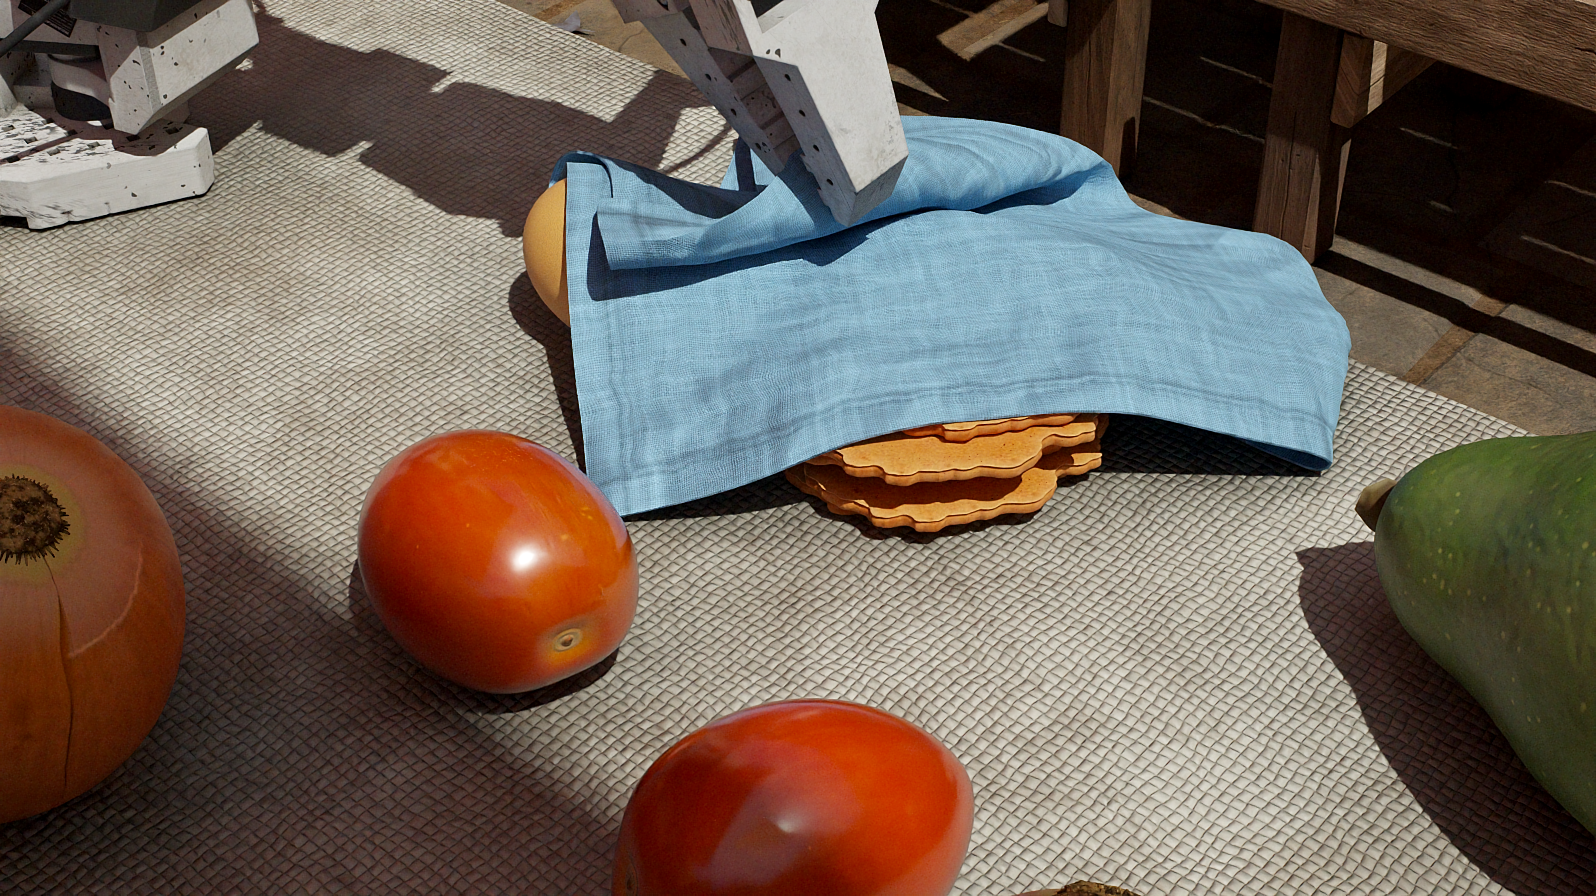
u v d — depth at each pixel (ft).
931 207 1.743
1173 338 1.604
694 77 1.645
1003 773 1.364
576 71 2.128
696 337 1.612
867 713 1.194
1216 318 1.653
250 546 1.543
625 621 1.379
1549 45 5.394
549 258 1.673
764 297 1.631
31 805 1.251
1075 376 1.549
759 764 1.142
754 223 1.598
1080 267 1.660
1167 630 1.466
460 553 1.328
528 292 1.810
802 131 1.572
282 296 1.809
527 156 1.992
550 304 1.700
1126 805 1.342
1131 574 1.516
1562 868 1.298
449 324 1.774
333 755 1.378
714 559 1.536
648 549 1.545
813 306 1.626
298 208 1.920
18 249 1.871
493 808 1.344
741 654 1.453
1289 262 1.845
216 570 1.523
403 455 1.410
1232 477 1.607
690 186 1.712
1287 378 1.614
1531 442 1.331
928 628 1.470
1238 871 1.297
